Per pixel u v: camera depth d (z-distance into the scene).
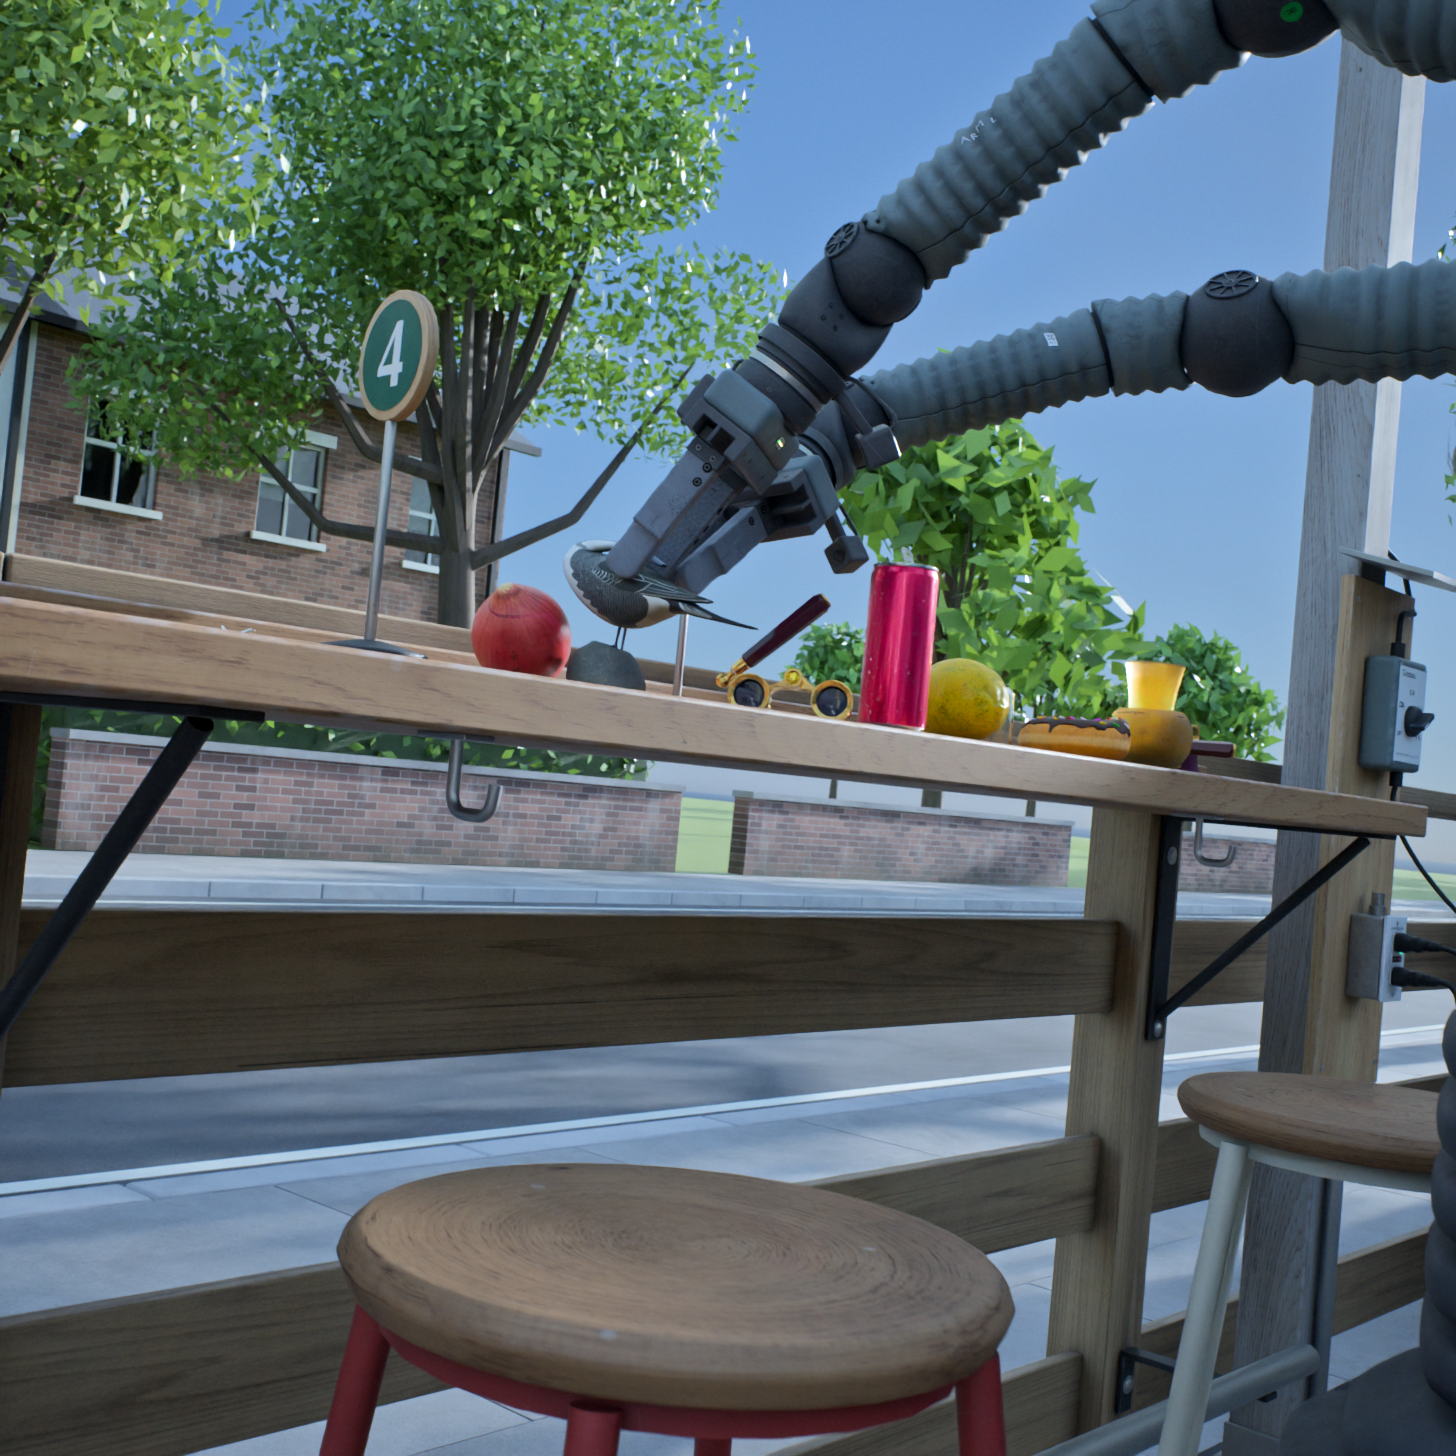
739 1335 0.723
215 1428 1.297
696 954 1.667
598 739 1.057
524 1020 1.507
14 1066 1.168
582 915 1.555
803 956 1.788
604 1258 0.825
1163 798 1.591
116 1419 1.236
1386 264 2.370
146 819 0.957
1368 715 2.319
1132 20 1.073
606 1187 0.964
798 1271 0.833
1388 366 1.289
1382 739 2.304
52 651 0.797
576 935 1.548
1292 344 1.329
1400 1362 1.096
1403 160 2.395
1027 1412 2.156
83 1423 1.218
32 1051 1.177
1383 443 2.389
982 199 1.140
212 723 0.934
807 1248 0.877
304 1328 1.352
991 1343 0.786
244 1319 1.311
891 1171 1.926
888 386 1.400
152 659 0.835
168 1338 1.264
